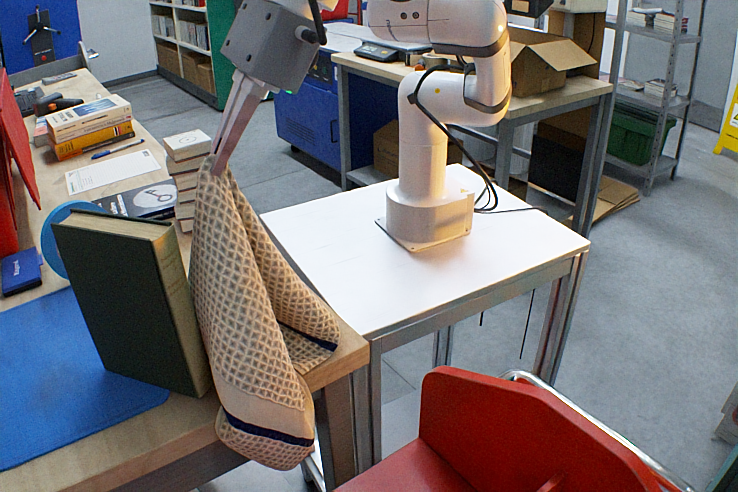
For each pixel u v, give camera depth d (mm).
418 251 890
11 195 882
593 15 2049
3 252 792
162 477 595
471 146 3326
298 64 419
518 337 1956
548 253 883
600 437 401
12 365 582
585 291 2188
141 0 5176
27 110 1541
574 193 2468
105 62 5233
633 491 378
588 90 1990
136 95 4962
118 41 5223
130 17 5187
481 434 534
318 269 849
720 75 3803
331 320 611
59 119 1176
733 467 502
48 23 3111
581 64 1803
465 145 3338
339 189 3028
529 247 899
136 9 5188
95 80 1893
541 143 2532
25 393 544
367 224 970
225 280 490
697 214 2770
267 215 1003
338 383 671
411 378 1790
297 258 877
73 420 518
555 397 442
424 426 630
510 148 1855
